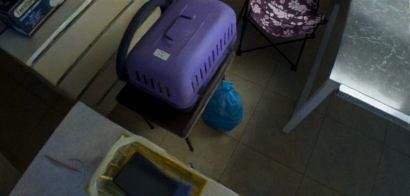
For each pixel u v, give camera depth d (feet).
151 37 2.799
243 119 5.280
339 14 6.628
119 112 5.480
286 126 4.726
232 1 6.975
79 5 3.271
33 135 5.293
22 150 5.129
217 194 1.895
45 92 5.819
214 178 4.737
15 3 2.615
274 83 5.662
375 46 3.025
